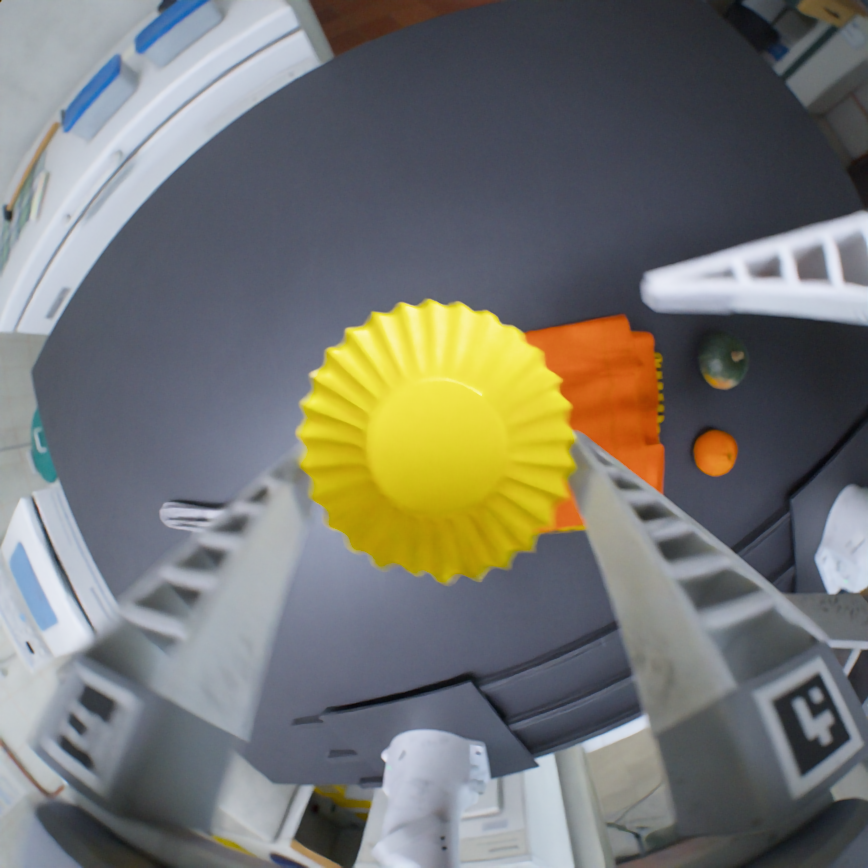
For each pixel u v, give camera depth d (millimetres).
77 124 276
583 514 93
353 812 1039
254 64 316
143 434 434
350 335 99
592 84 302
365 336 100
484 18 291
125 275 402
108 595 547
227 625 53
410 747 405
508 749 427
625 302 352
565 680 427
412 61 319
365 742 450
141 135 312
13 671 382
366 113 340
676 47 259
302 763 518
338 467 106
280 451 413
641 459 358
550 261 354
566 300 359
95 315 418
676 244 333
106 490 462
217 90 328
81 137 281
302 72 381
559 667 424
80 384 440
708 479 370
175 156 409
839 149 694
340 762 476
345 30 926
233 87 341
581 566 400
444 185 351
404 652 440
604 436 363
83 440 456
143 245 392
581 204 339
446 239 361
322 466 101
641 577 59
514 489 110
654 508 72
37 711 384
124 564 483
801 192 280
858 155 621
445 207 355
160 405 424
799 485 354
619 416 350
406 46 313
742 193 303
